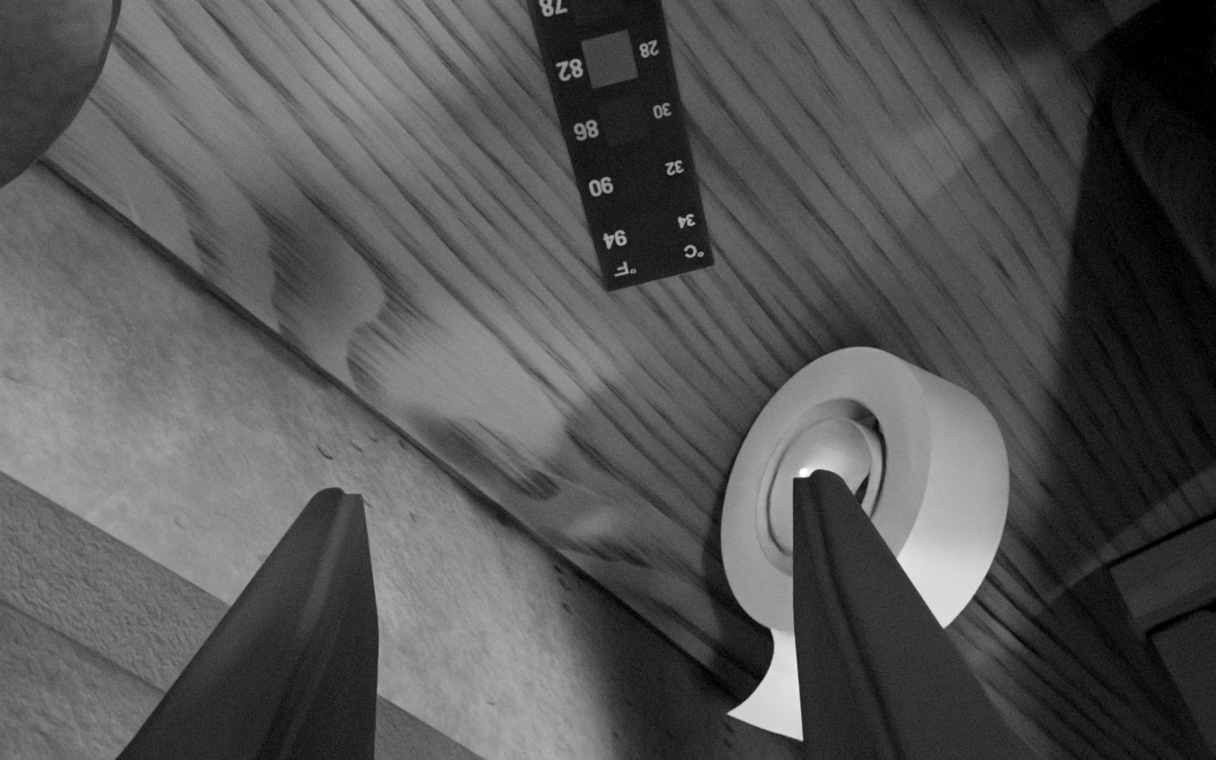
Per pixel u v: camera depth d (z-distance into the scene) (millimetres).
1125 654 391
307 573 91
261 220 263
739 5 248
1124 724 413
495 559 319
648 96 257
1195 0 250
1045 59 264
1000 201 284
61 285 245
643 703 344
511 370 295
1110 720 411
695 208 274
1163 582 352
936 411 273
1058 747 416
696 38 251
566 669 321
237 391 270
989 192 282
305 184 259
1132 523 355
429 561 296
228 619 87
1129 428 332
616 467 318
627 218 273
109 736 204
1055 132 275
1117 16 260
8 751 189
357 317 280
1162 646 344
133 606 226
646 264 281
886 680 79
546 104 255
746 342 299
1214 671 335
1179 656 341
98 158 251
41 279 241
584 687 324
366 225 267
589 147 262
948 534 268
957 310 301
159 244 265
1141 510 352
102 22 117
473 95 252
